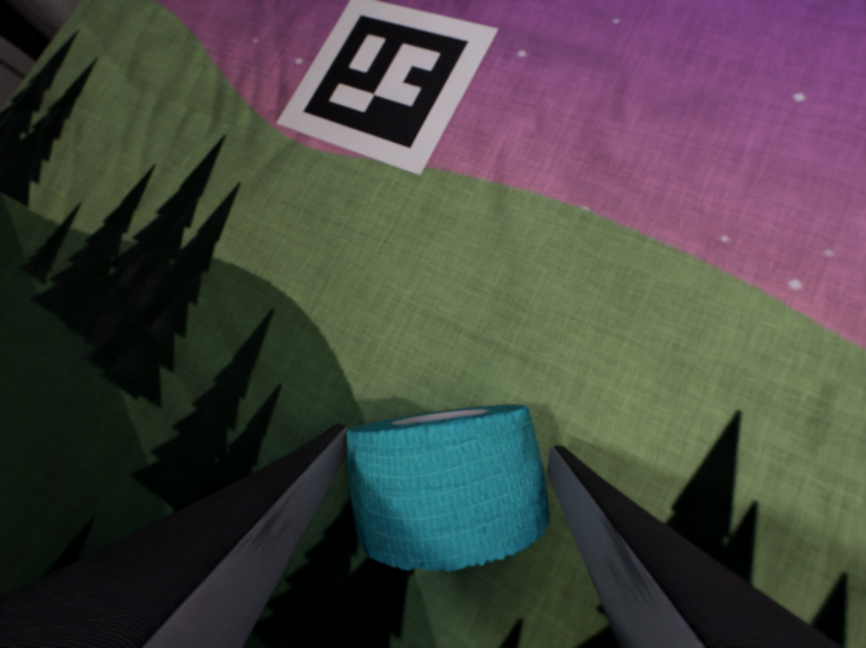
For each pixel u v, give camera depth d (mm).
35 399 171
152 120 199
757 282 129
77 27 228
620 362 131
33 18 721
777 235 132
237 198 177
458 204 156
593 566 68
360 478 86
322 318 155
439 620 123
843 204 130
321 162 173
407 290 151
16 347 179
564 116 157
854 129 135
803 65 144
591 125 154
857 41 142
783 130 140
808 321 124
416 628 123
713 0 157
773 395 121
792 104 141
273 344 156
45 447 164
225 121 189
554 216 148
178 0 217
